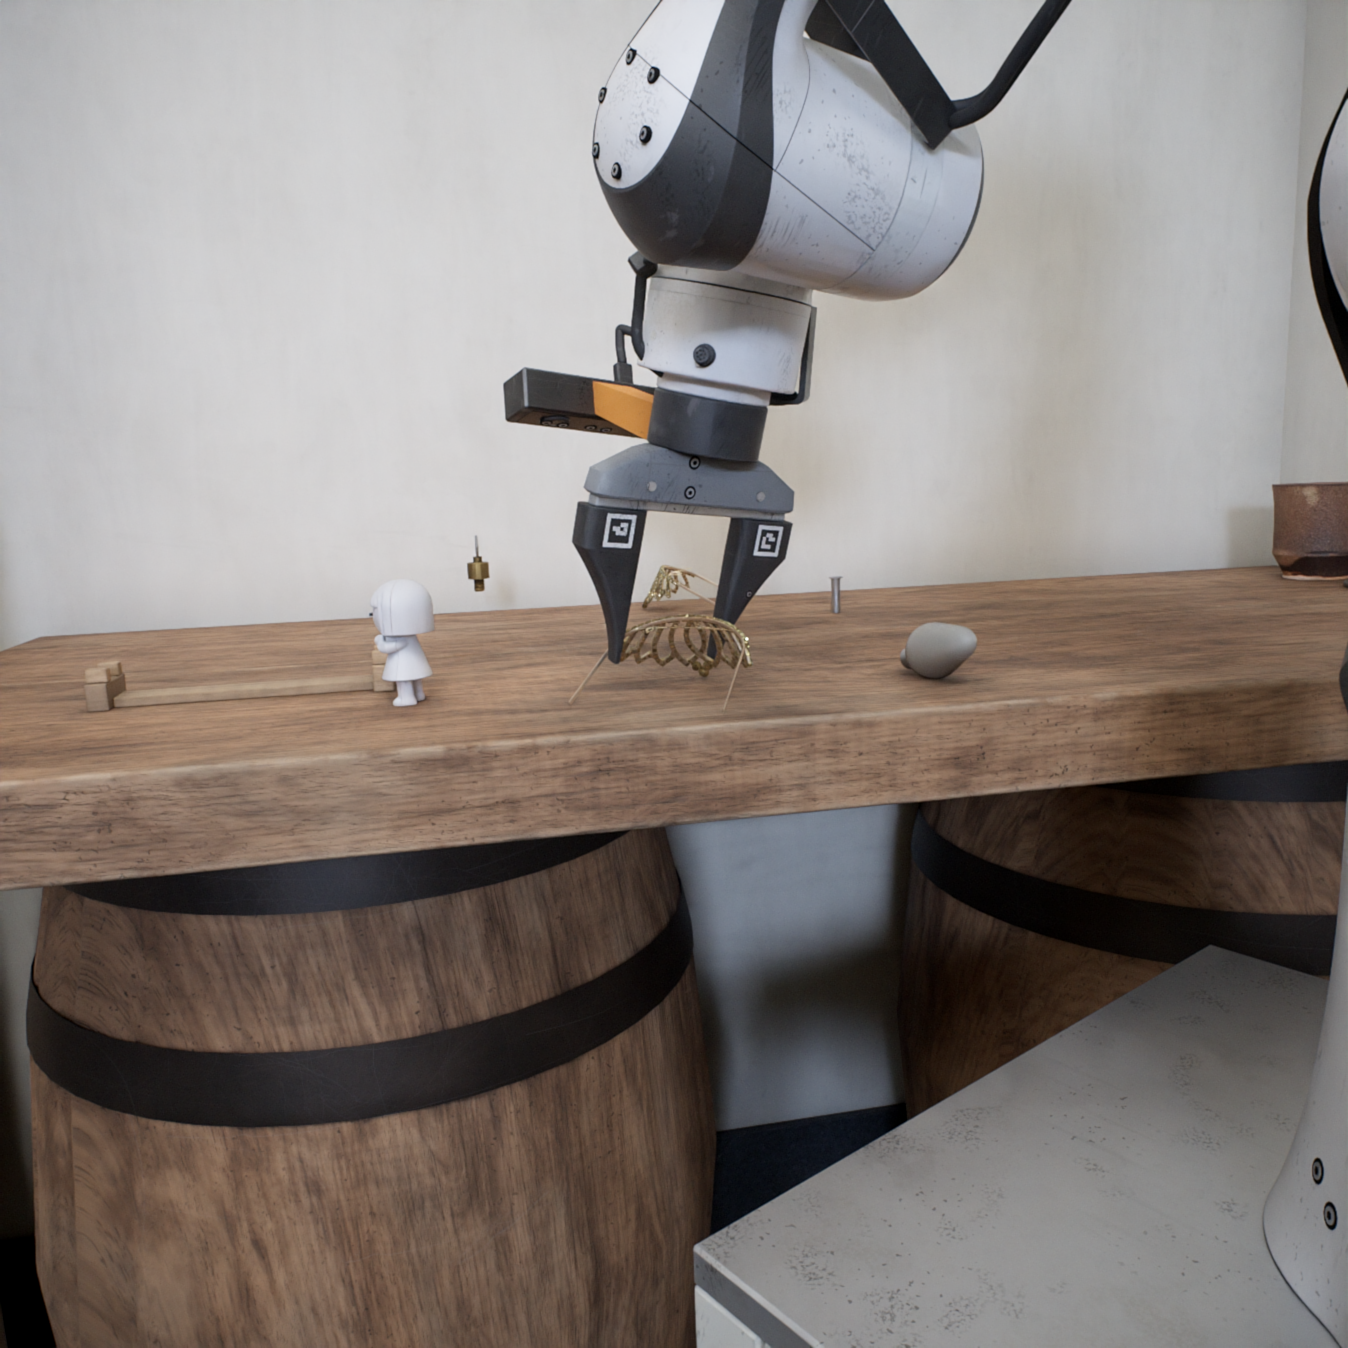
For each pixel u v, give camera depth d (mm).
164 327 1000
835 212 458
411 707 615
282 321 1019
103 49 956
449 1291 637
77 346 988
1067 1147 446
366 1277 625
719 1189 1240
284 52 984
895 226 476
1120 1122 462
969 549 1191
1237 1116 463
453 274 1042
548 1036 661
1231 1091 482
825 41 494
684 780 545
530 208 1046
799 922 1221
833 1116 1260
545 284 1060
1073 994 811
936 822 949
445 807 524
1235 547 1255
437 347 1049
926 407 1156
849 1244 395
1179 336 1200
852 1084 1267
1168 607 922
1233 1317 355
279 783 506
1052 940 821
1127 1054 515
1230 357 1216
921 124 454
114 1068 633
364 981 621
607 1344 706
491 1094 643
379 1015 621
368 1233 624
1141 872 782
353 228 1018
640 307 580
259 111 988
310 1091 612
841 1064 1260
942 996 922
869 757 563
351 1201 619
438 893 633
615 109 443
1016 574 1206
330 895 617
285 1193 616
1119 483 1214
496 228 1043
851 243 474
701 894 1192
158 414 1010
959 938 901
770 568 662
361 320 1032
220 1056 614
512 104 1029
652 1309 735
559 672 712
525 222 1047
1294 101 1183
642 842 758
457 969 638
